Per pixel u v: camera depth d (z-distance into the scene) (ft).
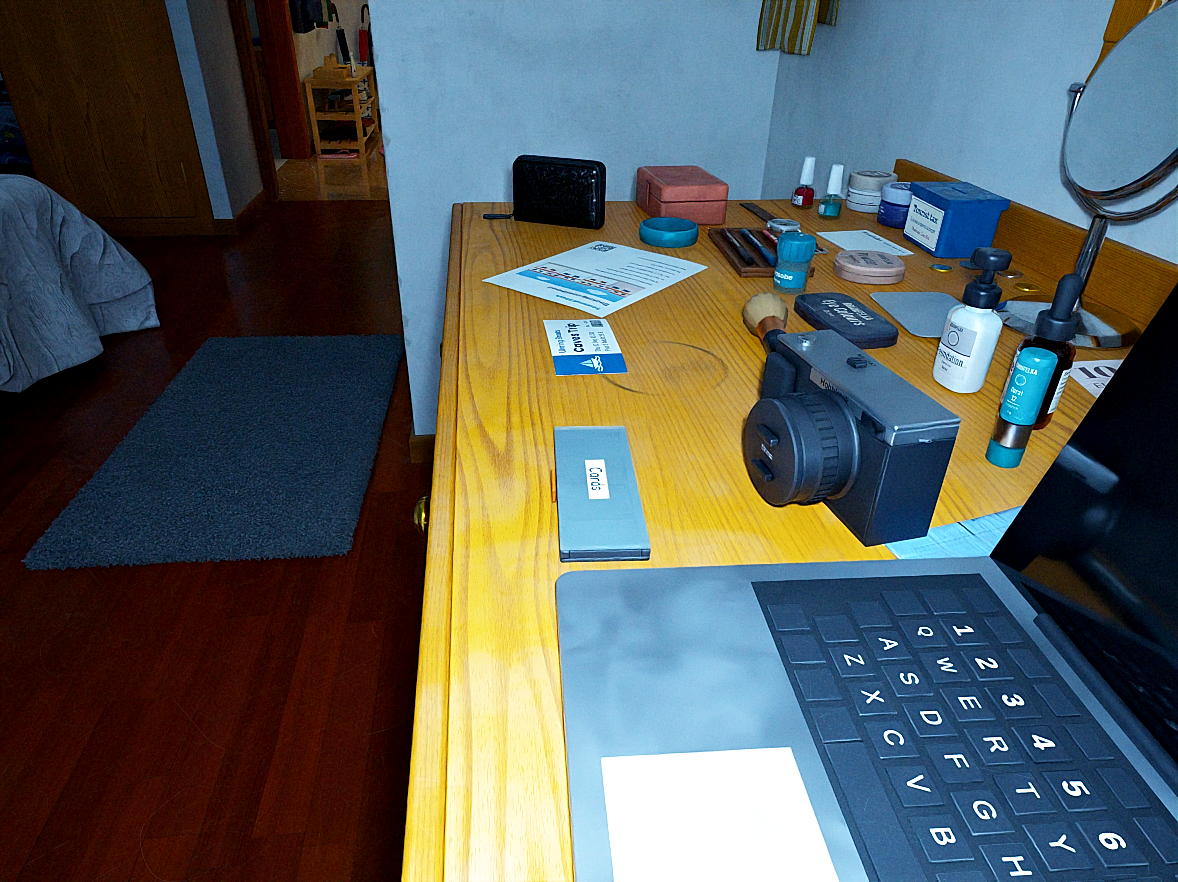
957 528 1.370
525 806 0.888
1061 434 1.684
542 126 4.997
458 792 0.902
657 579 1.178
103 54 10.141
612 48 4.822
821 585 1.174
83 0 9.824
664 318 2.232
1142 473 1.017
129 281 7.957
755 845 0.814
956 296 2.453
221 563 4.985
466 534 1.327
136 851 3.335
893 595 1.154
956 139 3.185
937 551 1.309
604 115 5.015
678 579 1.179
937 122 3.310
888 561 1.229
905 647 1.063
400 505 5.585
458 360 1.972
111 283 7.849
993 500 1.455
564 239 2.917
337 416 6.567
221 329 8.333
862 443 1.285
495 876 0.818
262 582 4.836
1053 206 2.667
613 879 0.780
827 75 4.314
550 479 1.483
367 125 18.917
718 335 2.129
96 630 4.452
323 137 17.131
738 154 5.258
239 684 4.132
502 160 5.070
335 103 16.826
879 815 0.844
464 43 4.698
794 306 2.292
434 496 1.426
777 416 1.310
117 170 10.851
